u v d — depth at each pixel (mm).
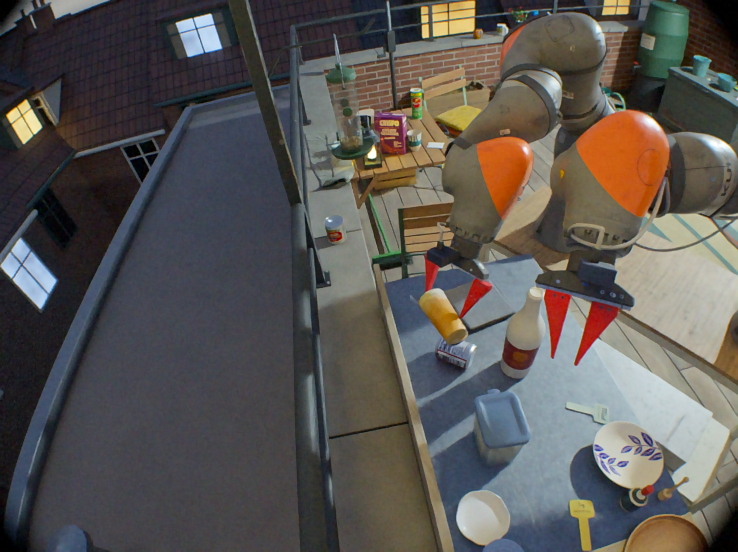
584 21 725
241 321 2388
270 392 2003
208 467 1751
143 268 2919
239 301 2516
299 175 1290
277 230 3025
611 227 483
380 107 3833
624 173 470
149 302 2630
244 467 1734
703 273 1143
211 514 1594
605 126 490
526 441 689
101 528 1575
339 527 840
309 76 3251
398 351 935
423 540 799
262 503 1609
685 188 539
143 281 2805
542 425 845
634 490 665
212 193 3598
